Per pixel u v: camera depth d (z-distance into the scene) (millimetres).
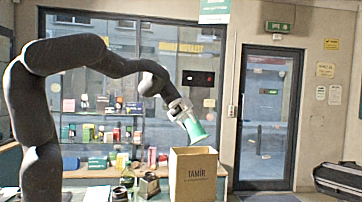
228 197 2550
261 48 2599
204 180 846
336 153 2803
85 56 482
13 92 450
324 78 2696
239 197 2561
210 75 2507
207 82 2508
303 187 2761
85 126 2215
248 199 2523
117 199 708
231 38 2485
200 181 842
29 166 469
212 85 2519
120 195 715
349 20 2685
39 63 422
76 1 2217
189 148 930
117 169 2182
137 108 2280
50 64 435
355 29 2706
